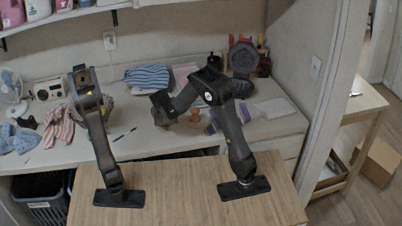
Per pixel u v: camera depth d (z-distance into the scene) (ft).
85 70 2.631
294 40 4.510
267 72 5.405
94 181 3.341
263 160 3.621
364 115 4.875
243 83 4.993
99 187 3.270
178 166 3.562
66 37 4.676
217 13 5.137
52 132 4.062
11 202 4.324
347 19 3.080
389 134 8.499
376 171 6.715
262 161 3.608
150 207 3.065
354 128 8.827
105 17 4.670
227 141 2.938
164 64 5.099
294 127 4.345
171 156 7.062
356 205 6.360
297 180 5.059
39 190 5.795
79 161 3.744
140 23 4.911
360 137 8.453
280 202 3.087
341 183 6.274
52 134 4.036
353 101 4.931
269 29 5.332
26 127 4.254
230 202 3.117
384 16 9.111
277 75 5.366
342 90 3.781
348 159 7.705
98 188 3.216
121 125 4.361
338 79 3.632
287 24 4.622
